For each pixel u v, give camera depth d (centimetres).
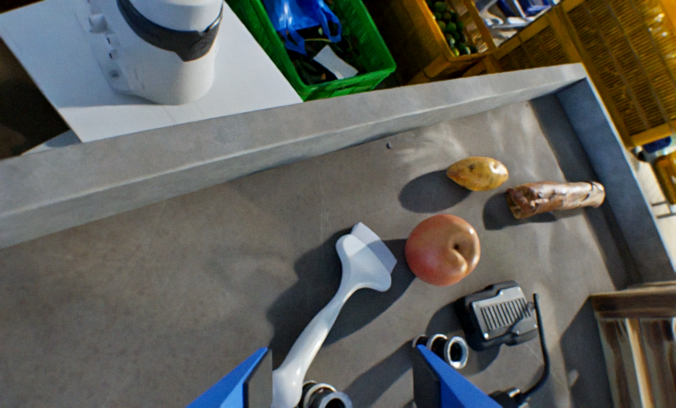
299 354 28.0
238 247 30.2
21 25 40.7
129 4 34.5
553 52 121.4
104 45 44.6
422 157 45.3
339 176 37.7
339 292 32.3
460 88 42.0
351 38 113.7
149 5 33.3
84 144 20.3
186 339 26.2
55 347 22.0
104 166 20.5
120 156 21.1
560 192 53.4
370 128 34.6
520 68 130.2
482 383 39.9
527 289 49.0
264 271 30.8
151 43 37.7
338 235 35.6
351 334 33.3
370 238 36.0
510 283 44.3
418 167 44.4
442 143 48.2
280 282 31.2
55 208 19.7
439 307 39.7
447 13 152.1
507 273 47.7
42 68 40.8
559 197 53.2
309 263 33.2
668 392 46.4
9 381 20.3
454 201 46.1
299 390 26.0
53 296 22.8
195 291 27.5
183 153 23.1
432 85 39.2
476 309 39.0
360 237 35.3
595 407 50.4
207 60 45.5
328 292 33.3
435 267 33.6
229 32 56.1
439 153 47.3
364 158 40.2
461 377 8.9
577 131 73.1
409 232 40.5
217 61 53.5
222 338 27.5
